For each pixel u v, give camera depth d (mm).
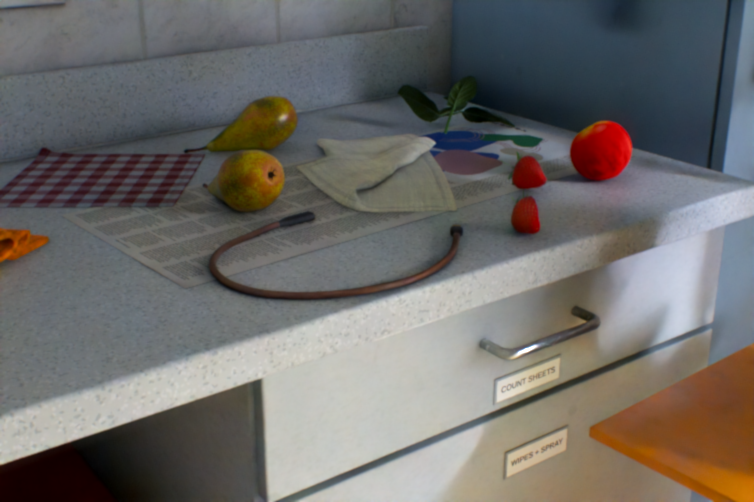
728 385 1084
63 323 826
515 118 1452
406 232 1021
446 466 1045
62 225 1041
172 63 1345
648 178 1187
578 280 1084
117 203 1099
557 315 1080
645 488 1285
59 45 1274
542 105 1509
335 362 913
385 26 1563
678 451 966
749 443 979
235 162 1041
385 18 1558
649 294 1168
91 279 911
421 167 1222
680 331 1229
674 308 1207
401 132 1381
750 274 1395
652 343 1201
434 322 973
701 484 917
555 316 1079
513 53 1534
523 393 1083
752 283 1405
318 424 922
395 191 1137
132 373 748
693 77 1287
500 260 952
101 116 1308
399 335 950
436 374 996
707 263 1220
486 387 1046
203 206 1094
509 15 1523
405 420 989
